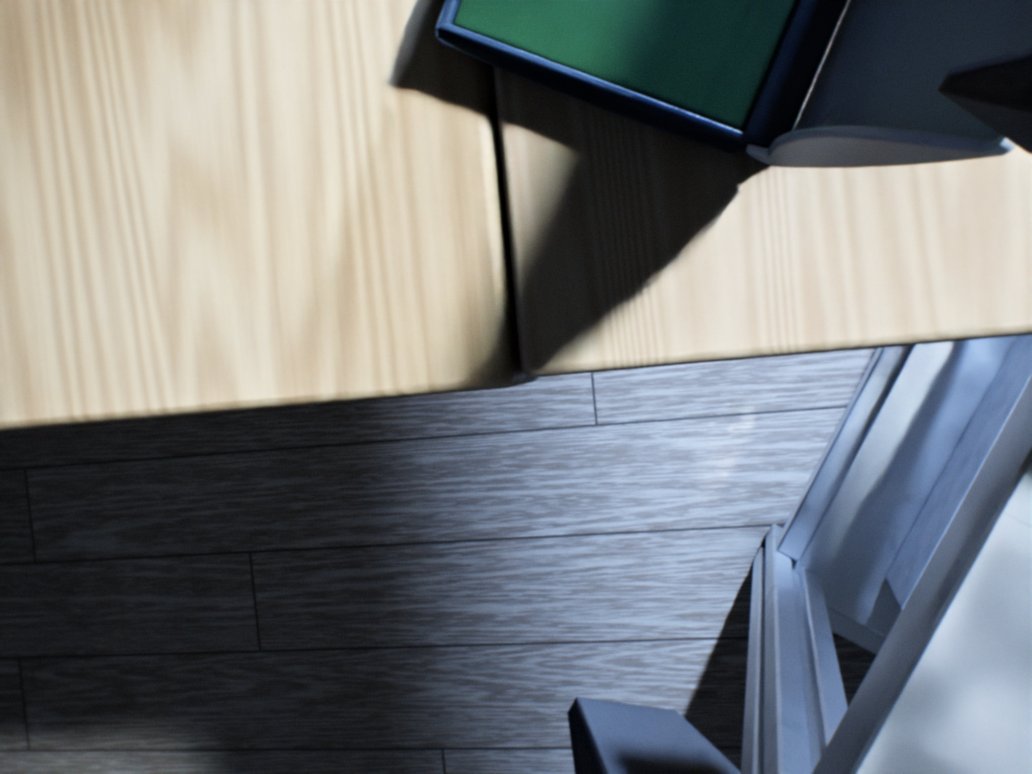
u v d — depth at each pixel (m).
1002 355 0.776
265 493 1.078
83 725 1.142
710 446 0.975
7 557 1.151
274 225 0.262
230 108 0.263
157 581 1.112
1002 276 0.226
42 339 0.279
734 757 0.987
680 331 0.241
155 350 0.272
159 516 1.107
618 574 1.002
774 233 0.235
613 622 1.005
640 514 0.994
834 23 0.215
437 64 0.251
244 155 0.263
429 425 1.035
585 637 1.012
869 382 0.808
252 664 1.093
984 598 0.305
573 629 1.014
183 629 1.108
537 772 1.031
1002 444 0.341
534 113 0.246
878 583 0.805
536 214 0.247
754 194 0.236
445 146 0.252
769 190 0.235
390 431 1.044
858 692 0.363
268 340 0.265
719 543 0.979
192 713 1.112
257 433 1.076
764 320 0.237
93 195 0.273
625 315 0.244
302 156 0.260
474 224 0.251
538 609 1.021
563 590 1.014
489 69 0.254
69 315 0.277
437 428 1.033
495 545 1.027
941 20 0.178
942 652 0.309
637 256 0.243
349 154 0.257
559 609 1.016
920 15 0.187
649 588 0.996
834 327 0.234
